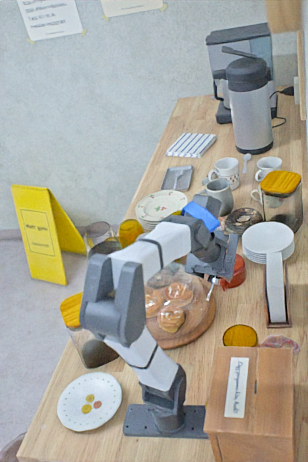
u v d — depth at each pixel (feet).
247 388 2.996
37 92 8.926
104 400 3.602
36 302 9.363
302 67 3.577
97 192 10.020
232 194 5.154
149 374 2.895
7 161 10.027
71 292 9.390
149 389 3.163
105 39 8.071
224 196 5.054
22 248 10.974
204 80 8.136
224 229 5.026
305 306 3.970
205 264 3.577
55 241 9.208
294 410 3.189
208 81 8.132
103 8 7.767
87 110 8.933
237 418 2.849
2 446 6.961
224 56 6.492
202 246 3.190
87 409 3.568
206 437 3.210
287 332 3.795
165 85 8.331
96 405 3.582
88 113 8.966
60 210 9.231
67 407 3.575
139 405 3.497
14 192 9.226
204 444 3.197
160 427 3.266
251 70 5.527
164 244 2.807
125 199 9.977
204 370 3.667
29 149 9.730
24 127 9.442
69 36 8.168
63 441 3.428
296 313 3.930
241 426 2.803
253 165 5.943
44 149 9.654
